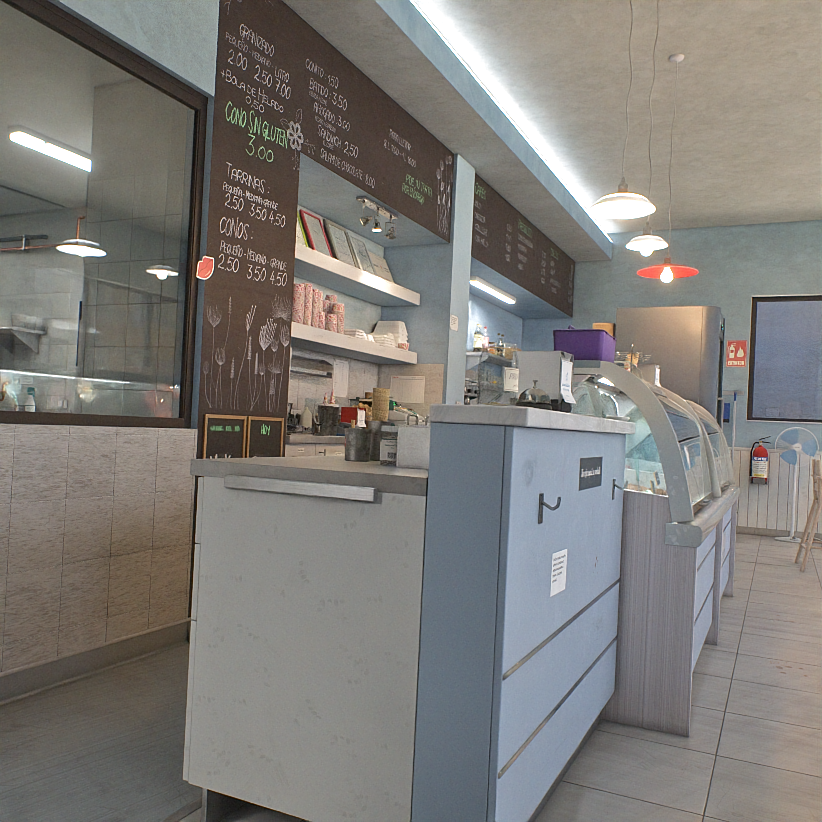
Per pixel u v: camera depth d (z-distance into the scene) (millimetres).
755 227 8672
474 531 1622
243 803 2034
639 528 2734
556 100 5710
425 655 1661
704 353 5250
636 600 2730
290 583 1815
